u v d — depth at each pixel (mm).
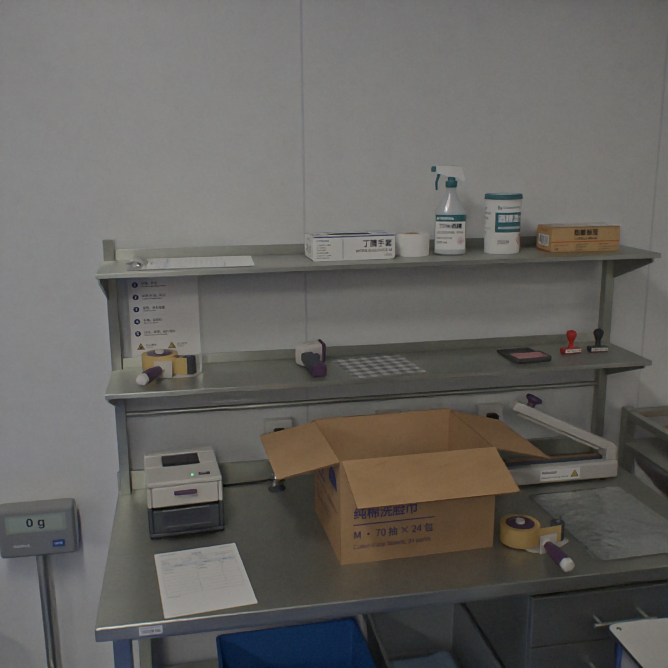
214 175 2293
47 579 2390
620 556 1996
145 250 2268
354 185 2371
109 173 2240
